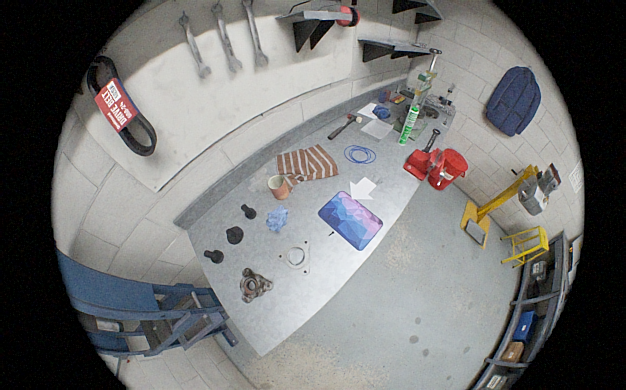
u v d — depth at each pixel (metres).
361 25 0.497
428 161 0.598
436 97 1.082
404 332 0.967
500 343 0.553
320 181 0.683
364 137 0.824
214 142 0.497
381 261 1.314
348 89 0.833
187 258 0.706
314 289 0.471
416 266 1.253
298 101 0.662
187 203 0.547
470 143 1.184
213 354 0.791
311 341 1.005
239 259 0.529
